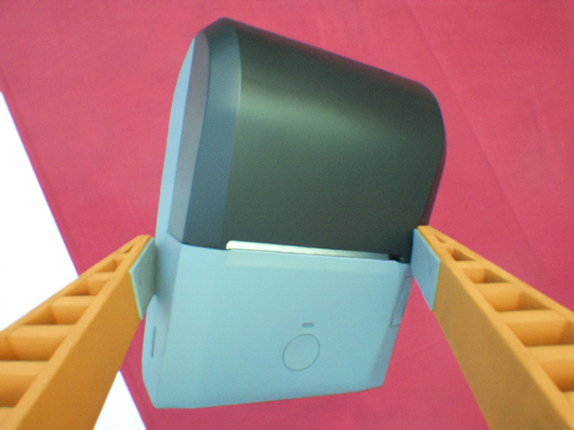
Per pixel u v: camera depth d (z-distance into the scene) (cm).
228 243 11.2
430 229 12.9
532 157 40.3
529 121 40.6
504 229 39.8
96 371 9.2
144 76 40.5
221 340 11.3
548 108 40.7
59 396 7.6
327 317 12.6
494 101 40.7
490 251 39.6
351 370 13.6
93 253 39.3
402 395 38.6
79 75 40.5
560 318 8.5
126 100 40.4
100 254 39.3
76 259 39.2
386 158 12.0
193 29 40.9
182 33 40.9
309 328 12.4
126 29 40.9
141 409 38.3
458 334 10.1
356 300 12.9
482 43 41.1
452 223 39.8
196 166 10.2
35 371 7.6
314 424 38.3
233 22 10.8
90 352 8.9
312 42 40.9
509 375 7.7
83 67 40.6
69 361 8.1
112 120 40.2
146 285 12.4
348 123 11.3
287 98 10.5
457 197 40.0
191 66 12.0
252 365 11.9
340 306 12.7
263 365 12.0
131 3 41.1
